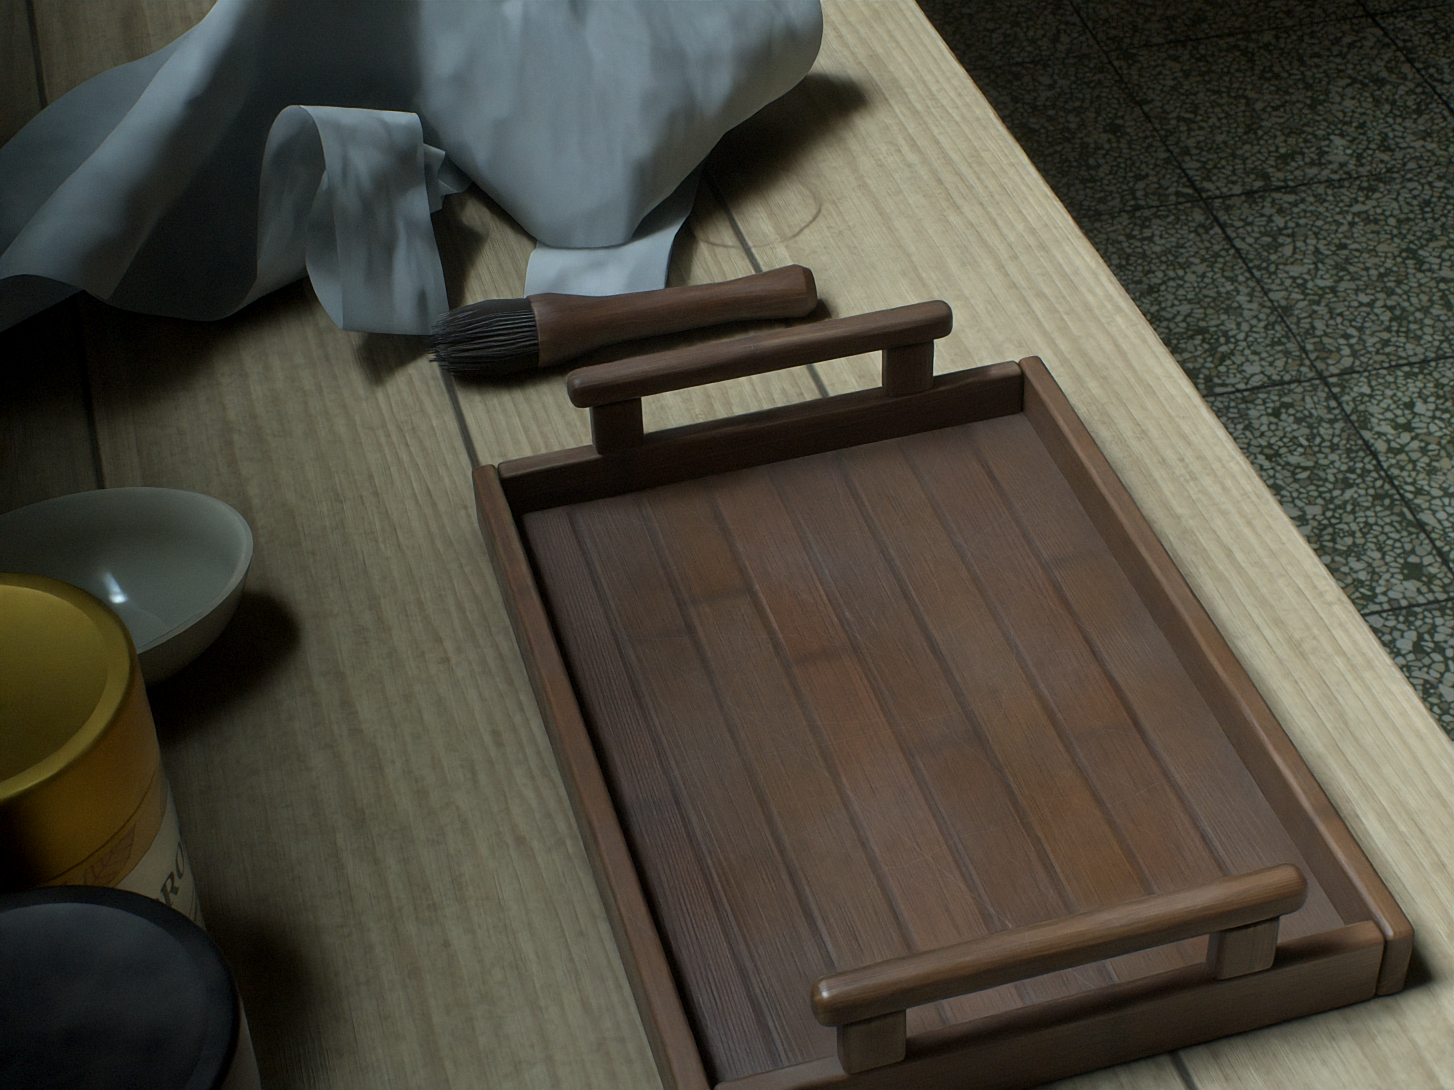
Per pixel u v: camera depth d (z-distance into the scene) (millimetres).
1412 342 2240
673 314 859
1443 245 2356
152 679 719
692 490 797
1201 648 710
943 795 691
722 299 863
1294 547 777
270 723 731
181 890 619
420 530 797
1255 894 599
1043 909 658
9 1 1079
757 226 925
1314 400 2180
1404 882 670
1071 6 2733
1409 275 2321
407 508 805
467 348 841
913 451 808
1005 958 587
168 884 609
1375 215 2399
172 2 1073
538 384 854
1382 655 738
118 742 571
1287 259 2347
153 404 853
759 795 693
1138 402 836
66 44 1048
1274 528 784
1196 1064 627
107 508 763
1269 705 724
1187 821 680
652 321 858
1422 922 659
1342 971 628
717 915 660
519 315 845
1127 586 755
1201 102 2570
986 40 2682
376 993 653
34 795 554
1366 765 704
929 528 778
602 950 661
